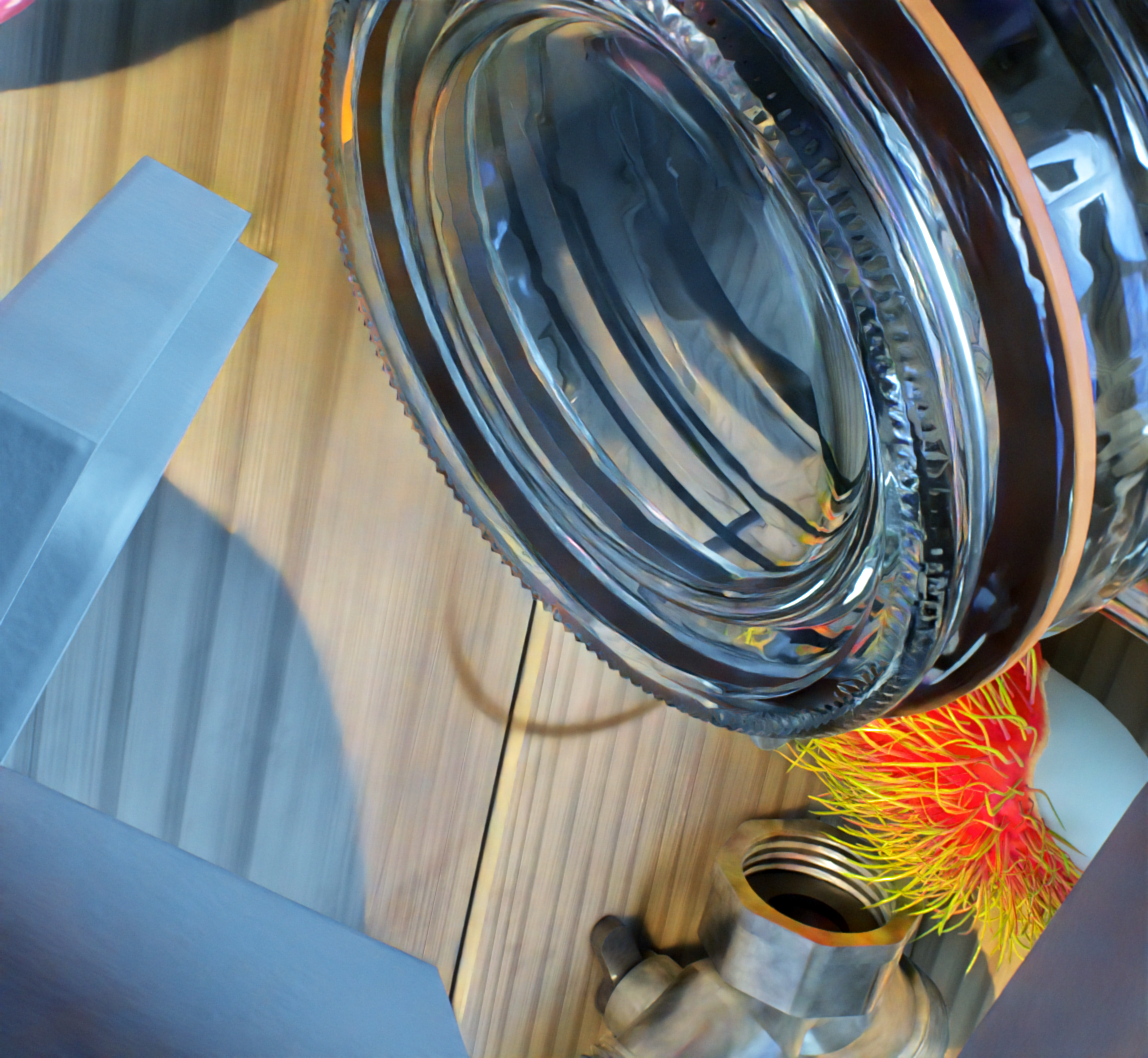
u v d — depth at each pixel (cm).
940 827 40.3
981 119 22.2
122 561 31.1
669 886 43.1
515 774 38.6
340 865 36.9
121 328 9.0
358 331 31.8
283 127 29.4
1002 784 39.5
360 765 36.1
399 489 33.8
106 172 28.1
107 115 27.7
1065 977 12.1
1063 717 40.0
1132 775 39.8
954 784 40.0
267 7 28.4
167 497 31.1
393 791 36.9
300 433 32.0
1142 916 11.6
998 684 40.0
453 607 35.7
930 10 22.3
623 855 41.7
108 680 32.0
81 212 28.1
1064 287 22.5
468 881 39.2
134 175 10.9
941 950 50.0
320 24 29.0
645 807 41.4
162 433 8.7
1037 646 41.0
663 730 40.6
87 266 9.5
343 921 37.6
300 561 33.2
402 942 38.9
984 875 40.4
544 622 37.3
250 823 35.1
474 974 40.5
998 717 38.7
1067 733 39.8
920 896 40.8
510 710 38.1
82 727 32.1
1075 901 12.4
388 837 37.3
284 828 35.7
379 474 33.4
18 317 8.6
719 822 43.1
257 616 33.2
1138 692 45.2
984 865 39.9
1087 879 12.4
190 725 33.4
